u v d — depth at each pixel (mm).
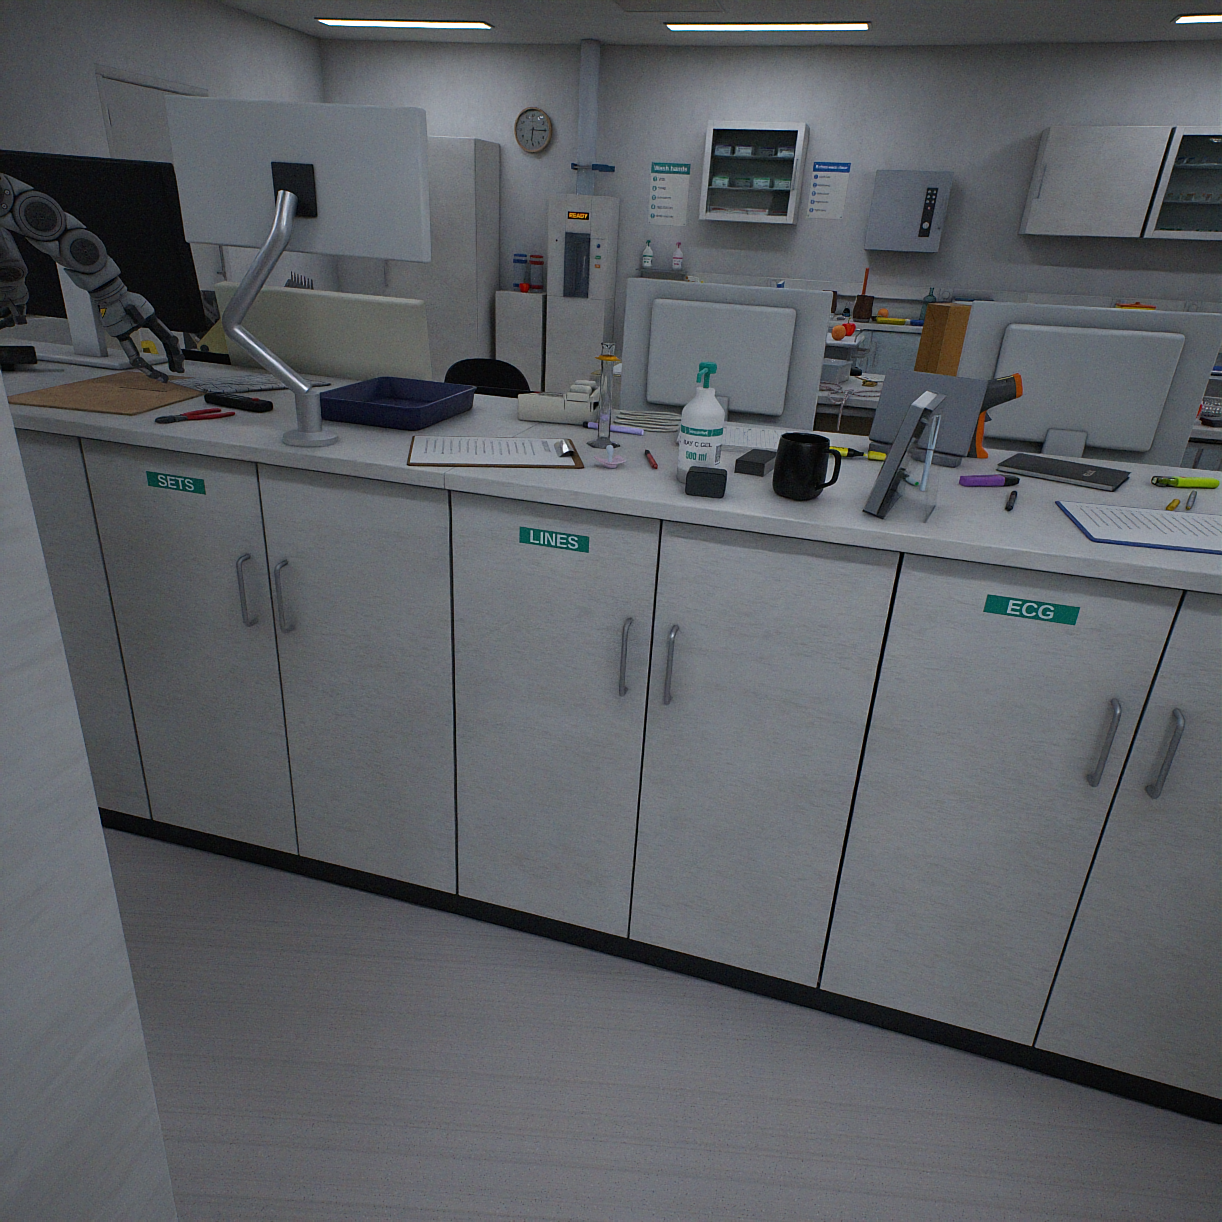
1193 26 5321
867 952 1704
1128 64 5792
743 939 1777
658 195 6831
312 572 1736
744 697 1573
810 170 6488
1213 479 1715
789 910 1719
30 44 4881
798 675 1528
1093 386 1933
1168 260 6108
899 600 1429
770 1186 1505
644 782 1702
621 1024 1781
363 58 7076
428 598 1683
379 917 2012
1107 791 1453
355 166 1508
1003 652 1414
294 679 1852
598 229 6758
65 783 208
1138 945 1540
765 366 2105
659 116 6633
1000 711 1452
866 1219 1468
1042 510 1526
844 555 1427
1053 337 1917
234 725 1949
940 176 6051
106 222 2143
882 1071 1719
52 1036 218
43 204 1497
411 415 1807
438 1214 1437
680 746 1649
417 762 1843
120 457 1760
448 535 1619
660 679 1607
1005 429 2009
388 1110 1592
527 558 1591
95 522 1844
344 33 6819
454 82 6949
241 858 2164
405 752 1842
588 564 1561
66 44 5076
